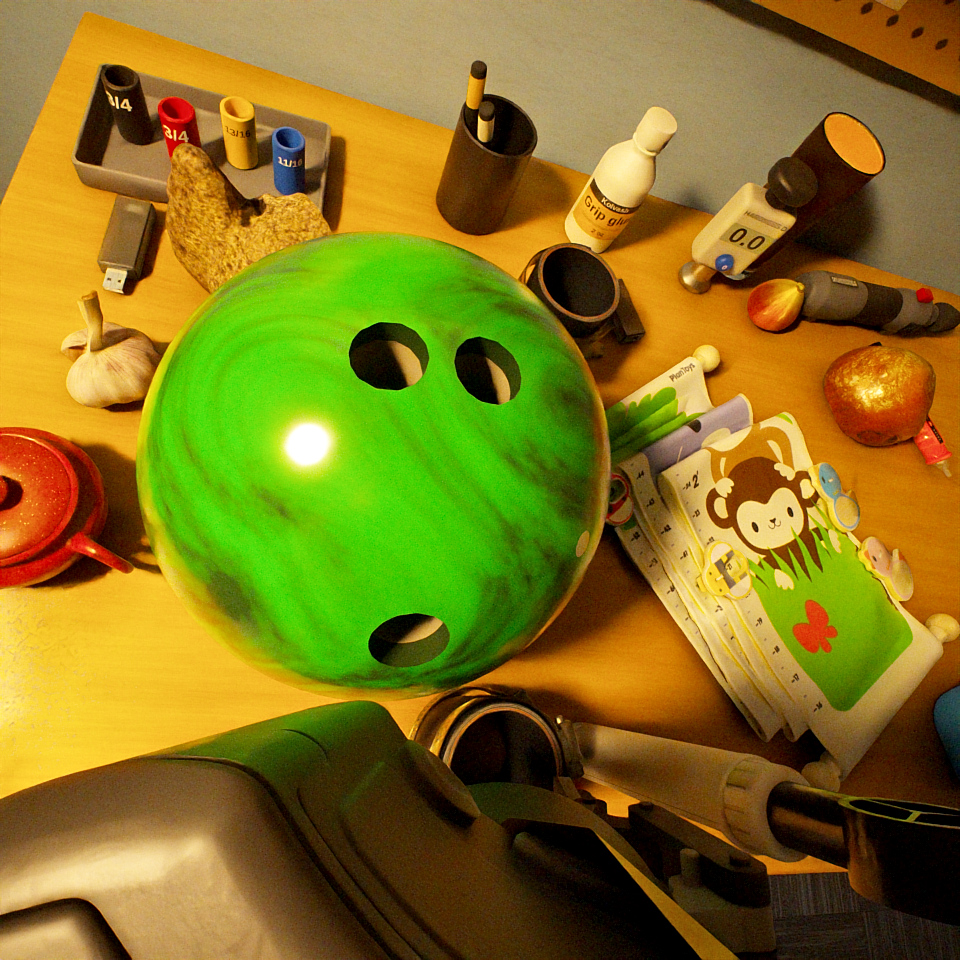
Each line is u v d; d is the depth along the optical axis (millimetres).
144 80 430
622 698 412
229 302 198
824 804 203
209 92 439
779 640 457
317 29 470
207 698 334
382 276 192
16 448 301
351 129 497
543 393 198
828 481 521
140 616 337
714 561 447
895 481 571
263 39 480
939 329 630
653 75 490
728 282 586
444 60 488
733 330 566
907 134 528
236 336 186
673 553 448
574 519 210
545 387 200
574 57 480
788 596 472
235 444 176
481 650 210
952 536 571
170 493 190
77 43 441
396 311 184
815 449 550
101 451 358
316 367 175
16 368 358
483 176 441
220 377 182
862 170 458
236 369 180
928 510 572
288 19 464
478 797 109
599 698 407
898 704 458
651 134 432
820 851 201
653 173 467
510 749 369
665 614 444
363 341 187
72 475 307
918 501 572
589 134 546
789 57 470
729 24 450
